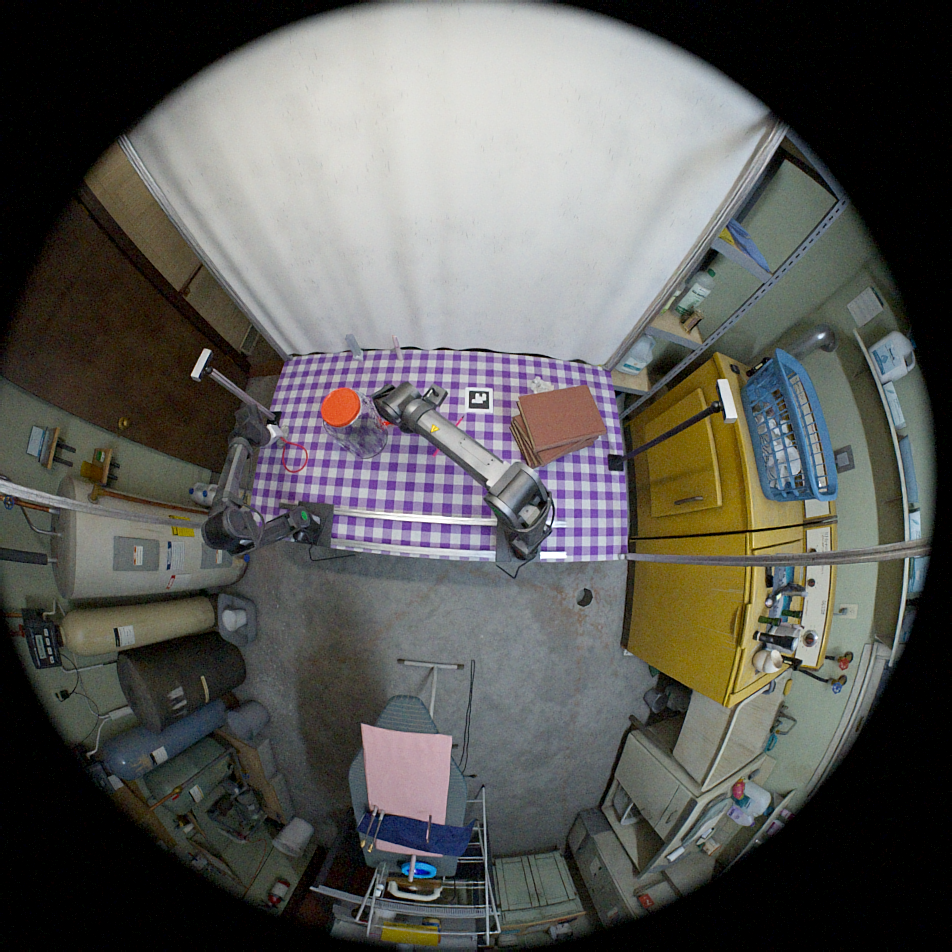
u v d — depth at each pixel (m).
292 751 1.128
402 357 0.960
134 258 0.475
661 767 0.696
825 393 0.527
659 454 1.209
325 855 0.703
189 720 0.725
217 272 0.484
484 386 0.946
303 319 0.786
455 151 0.301
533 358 0.976
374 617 1.410
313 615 1.401
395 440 0.900
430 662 1.353
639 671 1.301
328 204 0.397
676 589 0.980
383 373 0.959
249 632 1.258
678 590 0.965
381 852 0.362
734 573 0.662
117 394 0.644
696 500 0.919
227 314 1.473
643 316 0.681
